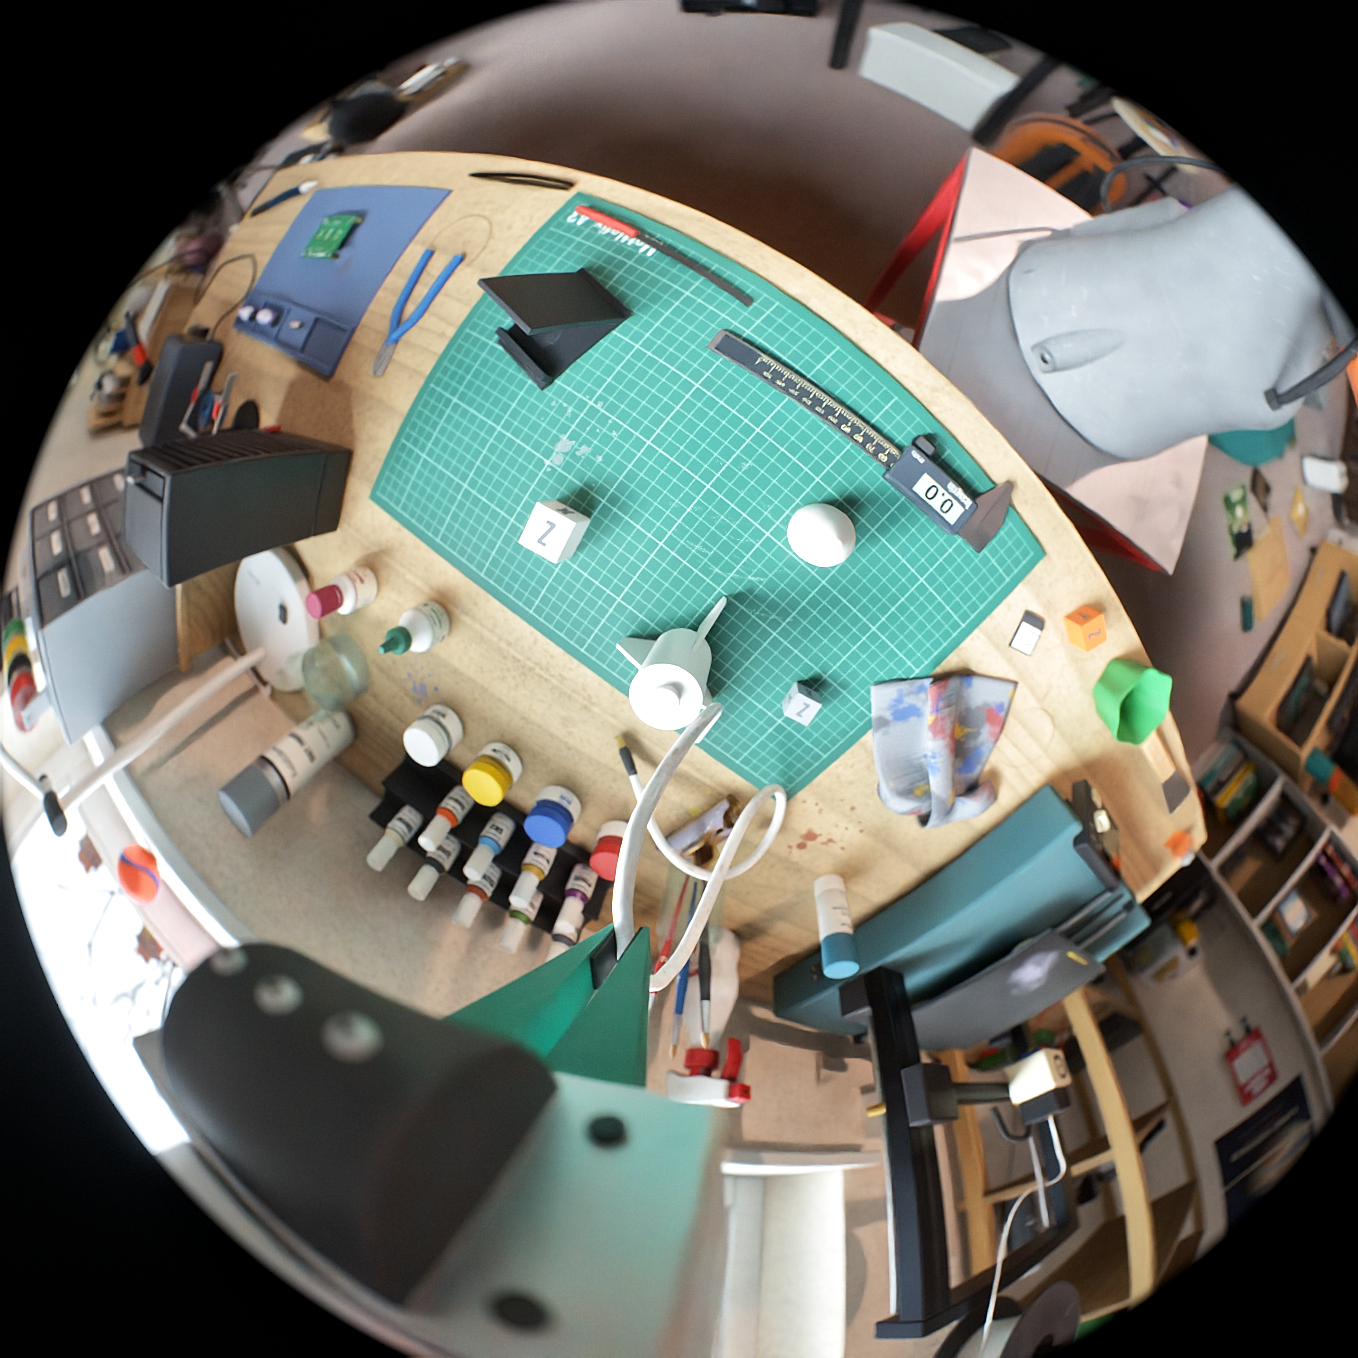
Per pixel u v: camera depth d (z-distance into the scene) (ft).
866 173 1.627
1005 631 0.989
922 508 0.835
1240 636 3.110
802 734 1.138
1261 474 2.077
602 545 0.942
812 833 1.303
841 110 1.157
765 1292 0.710
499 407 0.789
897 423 0.785
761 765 1.187
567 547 0.878
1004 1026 1.373
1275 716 2.676
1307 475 1.652
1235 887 2.913
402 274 0.572
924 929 1.207
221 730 0.966
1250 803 3.112
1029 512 0.848
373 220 0.422
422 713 1.184
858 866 1.368
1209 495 2.484
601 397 0.787
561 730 1.180
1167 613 3.169
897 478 0.803
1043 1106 0.770
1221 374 0.312
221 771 0.894
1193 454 0.808
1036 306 0.653
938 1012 1.236
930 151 1.334
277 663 1.044
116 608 0.374
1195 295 0.222
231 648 1.092
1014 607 0.959
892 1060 0.950
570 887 1.291
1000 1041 1.455
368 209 0.385
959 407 0.758
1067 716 1.085
